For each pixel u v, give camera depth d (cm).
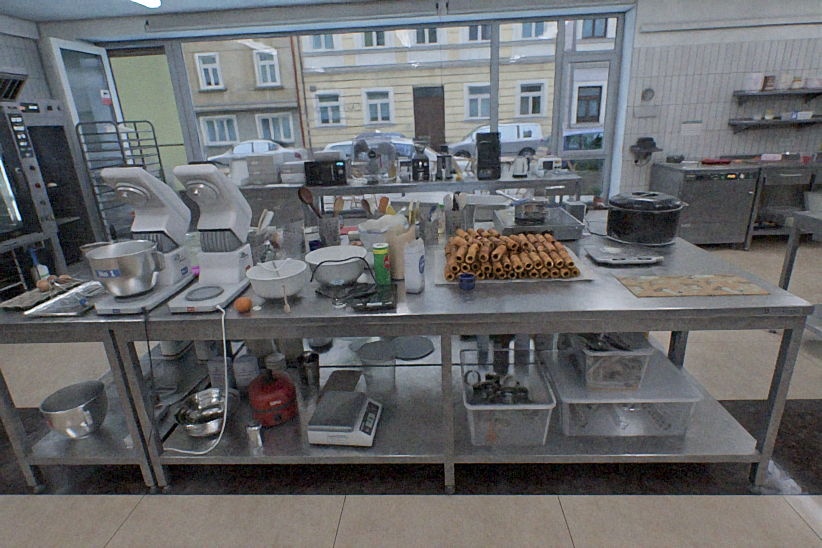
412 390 222.3
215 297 172.8
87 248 219.7
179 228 196.2
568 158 542.7
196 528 174.0
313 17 475.5
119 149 498.1
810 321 272.9
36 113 409.2
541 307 158.5
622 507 174.6
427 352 255.2
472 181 466.3
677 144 502.2
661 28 462.7
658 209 214.1
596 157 540.9
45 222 398.1
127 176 171.0
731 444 177.6
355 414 189.7
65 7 438.3
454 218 240.6
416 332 161.2
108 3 431.5
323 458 181.6
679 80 481.2
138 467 206.9
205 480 197.5
